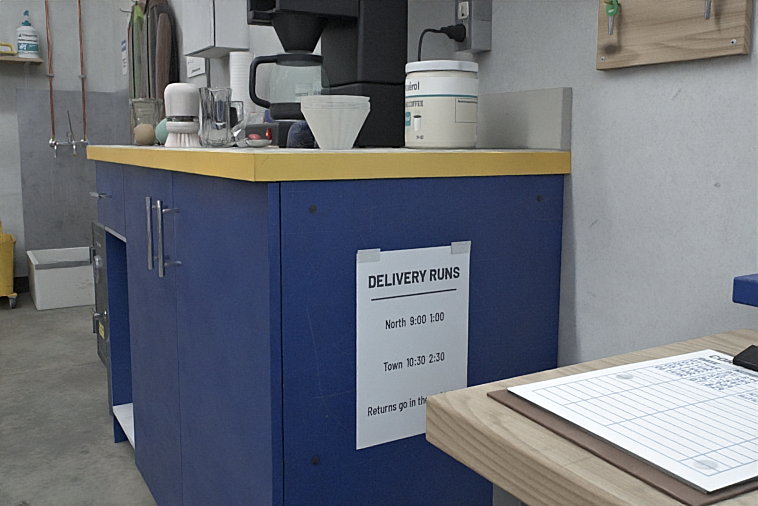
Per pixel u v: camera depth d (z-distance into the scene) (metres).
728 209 1.002
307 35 1.419
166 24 3.322
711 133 1.018
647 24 1.082
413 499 1.167
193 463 1.416
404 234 1.101
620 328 1.183
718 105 1.006
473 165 1.147
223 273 1.174
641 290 1.141
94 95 4.820
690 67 1.041
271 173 0.971
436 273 1.139
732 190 0.995
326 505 1.082
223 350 1.199
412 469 1.159
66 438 2.410
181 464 1.505
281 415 1.029
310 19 1.404
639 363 0.724
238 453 1.161
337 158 1.020
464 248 1.161
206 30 2.556
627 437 0.544
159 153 1.414
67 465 2.209
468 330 1.188
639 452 0.518
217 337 1.224
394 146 1.496
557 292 1.285
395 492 1.147
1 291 4.217
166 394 1.586
